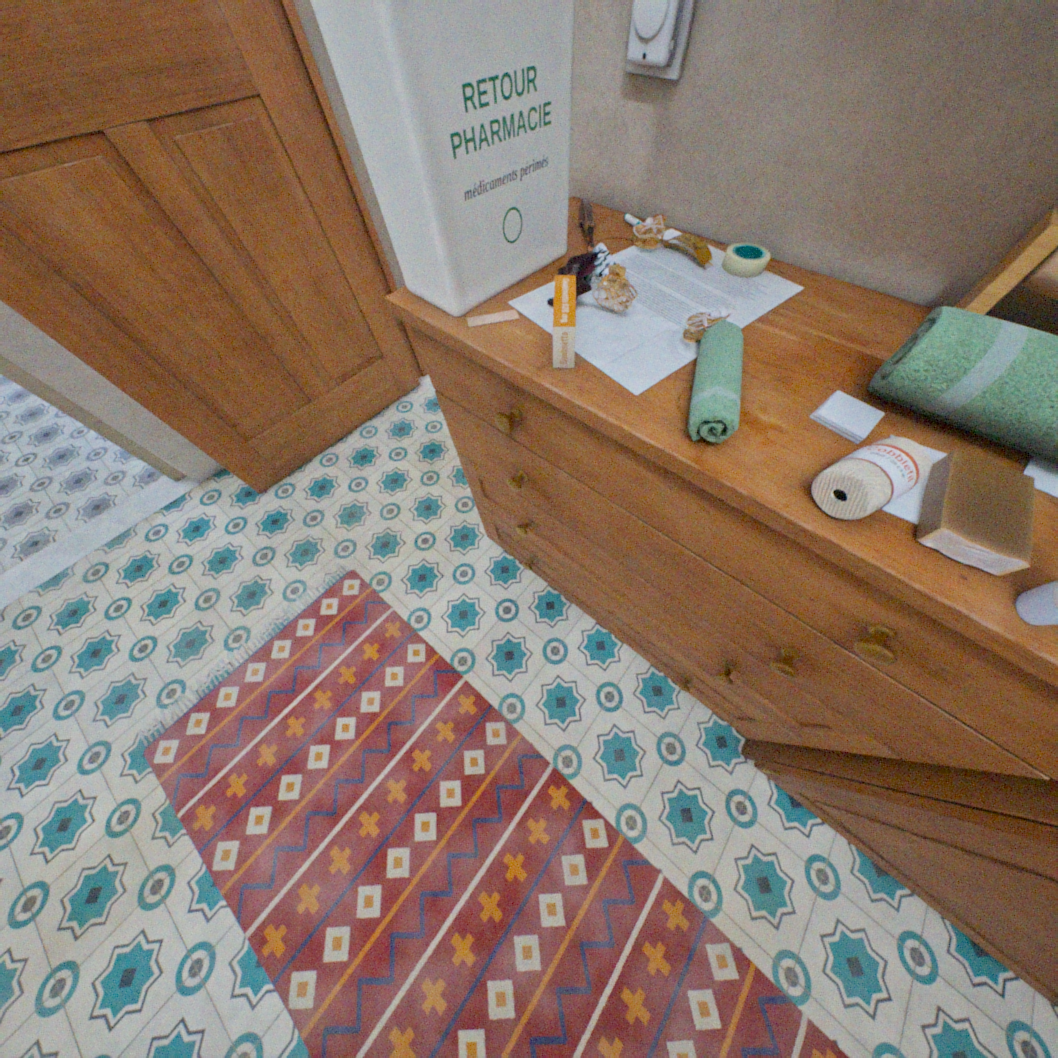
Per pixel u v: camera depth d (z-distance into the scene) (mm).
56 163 679
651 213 586
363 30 274
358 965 743
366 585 1164
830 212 457
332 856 829
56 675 1036
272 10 797
